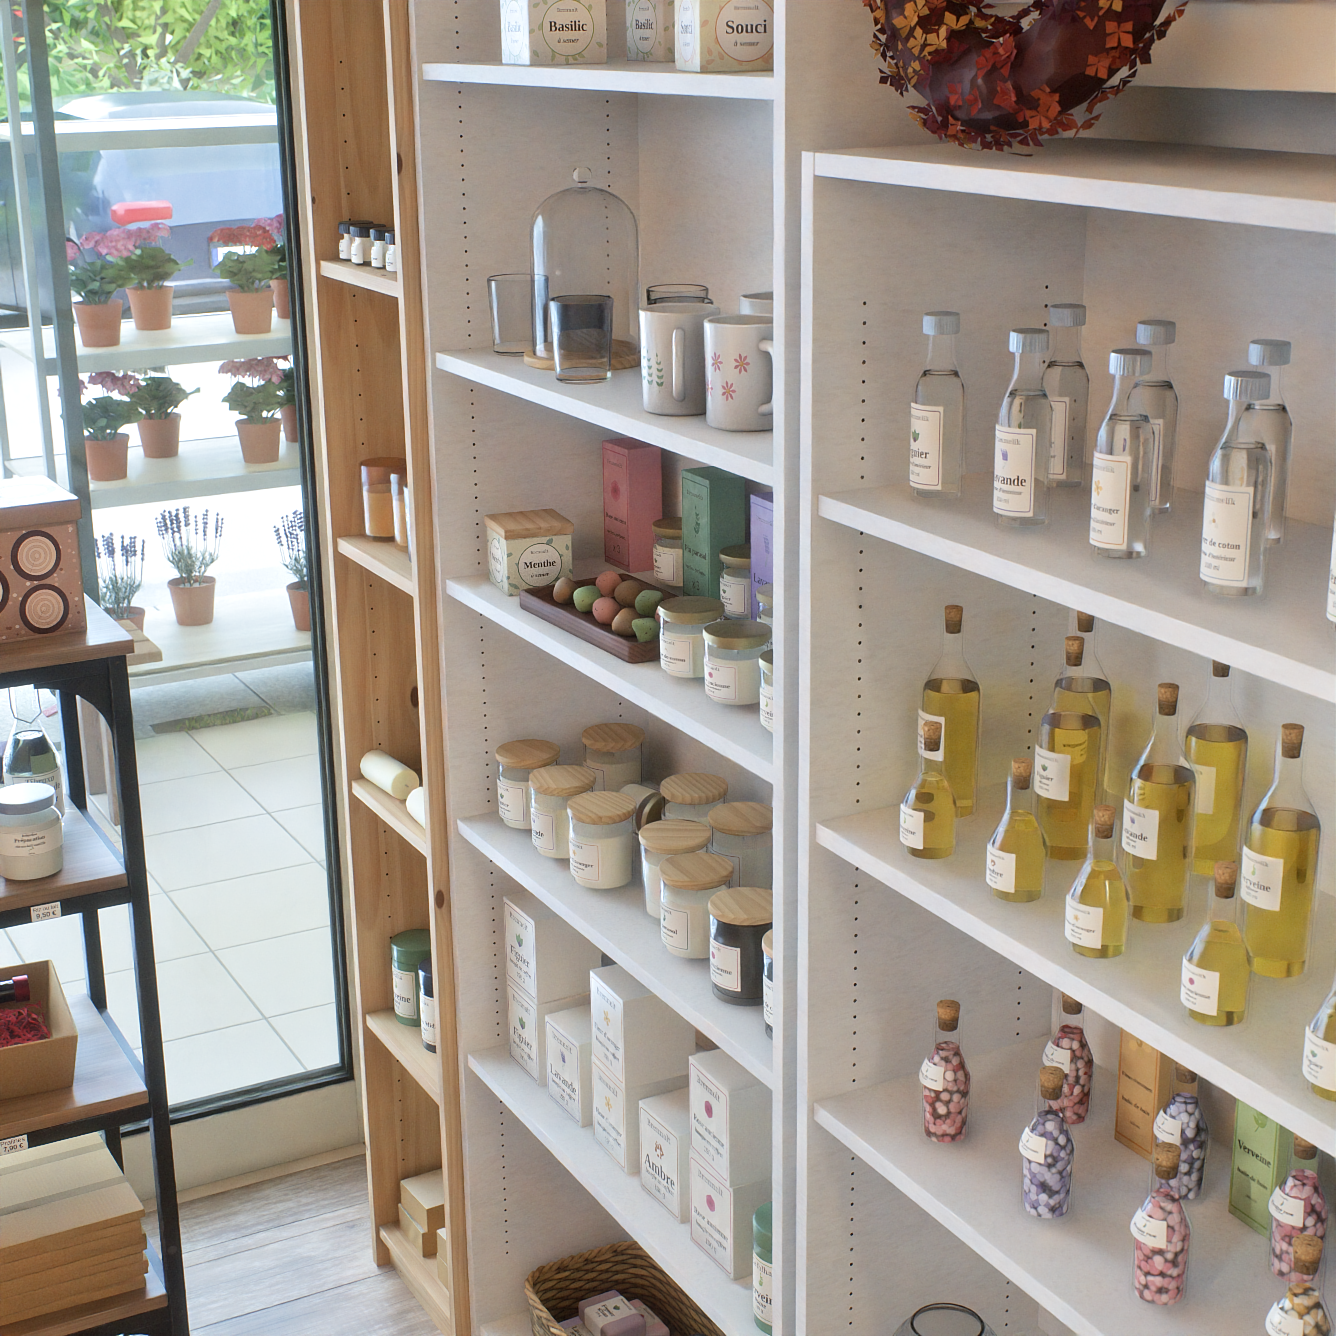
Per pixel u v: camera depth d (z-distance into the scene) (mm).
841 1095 1929
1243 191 1276
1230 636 1346
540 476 2552
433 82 2364
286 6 2936
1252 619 1382
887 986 1927
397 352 2770
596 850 2361
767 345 1914
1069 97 1455
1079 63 1429
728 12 1832
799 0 1678
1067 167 1479
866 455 1767
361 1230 3213
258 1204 3287
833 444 1749
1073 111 1818
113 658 2464
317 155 2653
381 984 3000
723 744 1967
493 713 2604
